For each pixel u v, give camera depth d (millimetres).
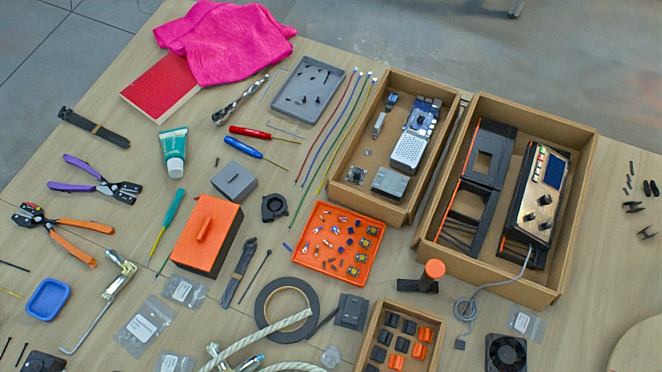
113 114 1008
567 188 910
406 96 1015
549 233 824
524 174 868
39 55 2090
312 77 1037
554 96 1952
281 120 996
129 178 937
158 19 1133
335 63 1064
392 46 2087
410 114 978
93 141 978
